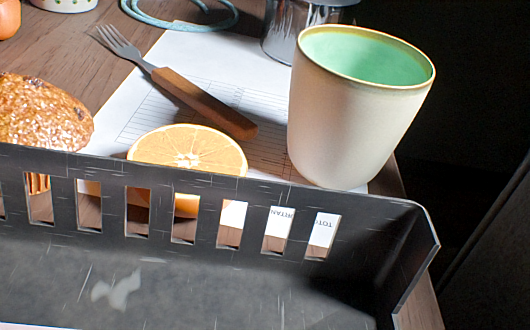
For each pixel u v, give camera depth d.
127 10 0.522
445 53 1.415
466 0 1.322
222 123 0.363
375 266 0.265
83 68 0.417
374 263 0.263
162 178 0.231
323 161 0.318
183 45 0.487
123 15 0.521
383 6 1.341
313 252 0.291
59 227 0.249
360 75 0.359
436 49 1.408
